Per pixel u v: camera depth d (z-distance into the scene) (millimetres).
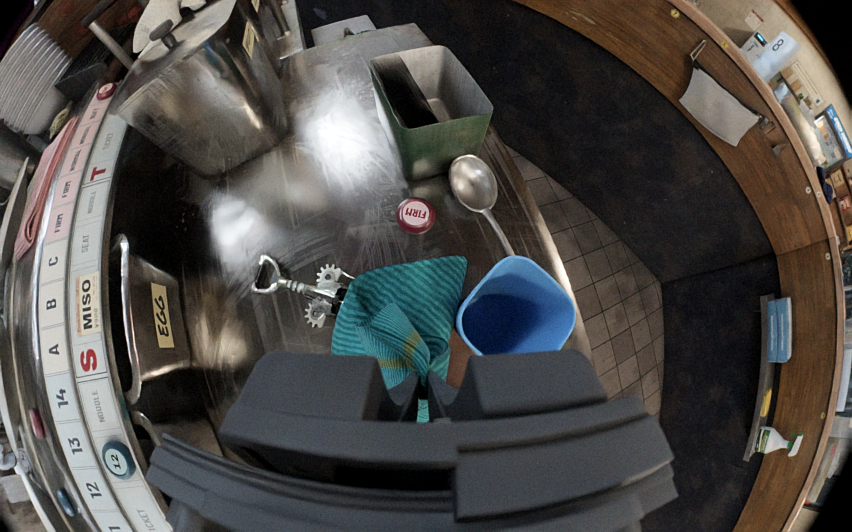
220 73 153
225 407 235
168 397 236
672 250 901
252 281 257
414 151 215
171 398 236
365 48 315
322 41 560
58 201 119
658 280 1117
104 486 83
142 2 151
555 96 809
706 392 689
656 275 1107
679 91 390
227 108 193
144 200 287
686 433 743
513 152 1262
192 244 268
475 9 652
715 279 715
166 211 280
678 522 507
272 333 248
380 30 325
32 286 91
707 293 767
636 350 1066
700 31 182
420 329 204
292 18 353
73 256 130
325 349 244
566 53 609
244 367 242
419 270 216
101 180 159
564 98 787
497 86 962
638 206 916
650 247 1019
